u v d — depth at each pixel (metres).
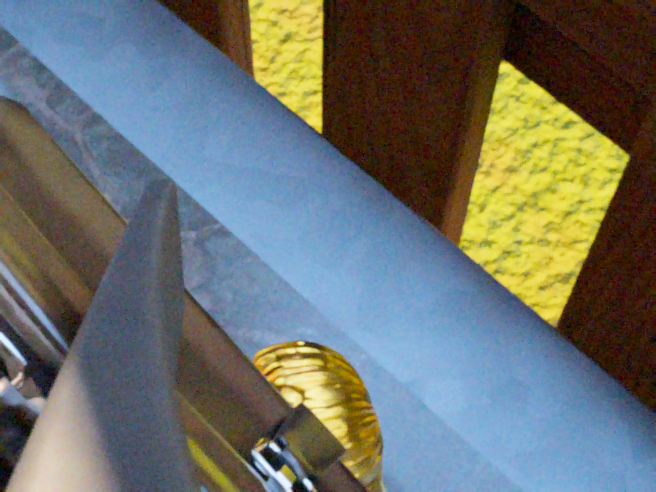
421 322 0.410
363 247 0.424
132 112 0.452
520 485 0.383
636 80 0.330
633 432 0.390
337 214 0.430
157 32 0.469
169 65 0.462
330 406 0.298
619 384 0.398
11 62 0.460
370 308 0.413
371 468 0.306
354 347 0.403
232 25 0.536
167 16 0.472
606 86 0.387
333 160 0.441
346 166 0.439
